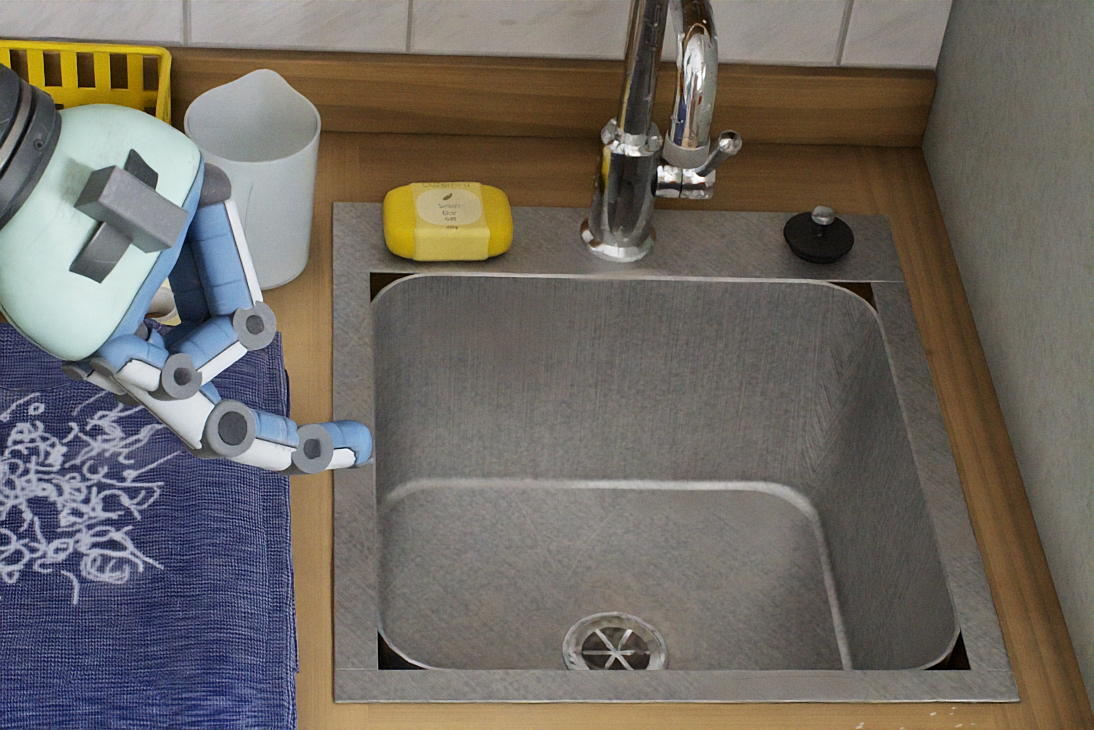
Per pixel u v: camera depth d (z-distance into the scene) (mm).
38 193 769
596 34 1593
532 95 1609
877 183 1631
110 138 789
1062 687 1306
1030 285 1417
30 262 773
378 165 1596
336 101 1600
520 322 1548
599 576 1583
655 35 1437
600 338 1562
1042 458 1389
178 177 799
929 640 1382
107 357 787
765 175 1627
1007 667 1311
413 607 1548
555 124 1628
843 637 1560
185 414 812
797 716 1274
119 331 788
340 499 1360
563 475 1642
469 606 1553
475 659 1520
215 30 1568
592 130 1633
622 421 1613
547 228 1559
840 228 1569
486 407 1594
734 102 1626
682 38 1260
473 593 1561
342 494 1363
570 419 1608
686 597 1576
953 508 1399
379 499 1609
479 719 1253
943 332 1521
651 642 1542
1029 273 1419
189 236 817
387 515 1607
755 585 1590
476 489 1633
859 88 1625
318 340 1461
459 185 1540
